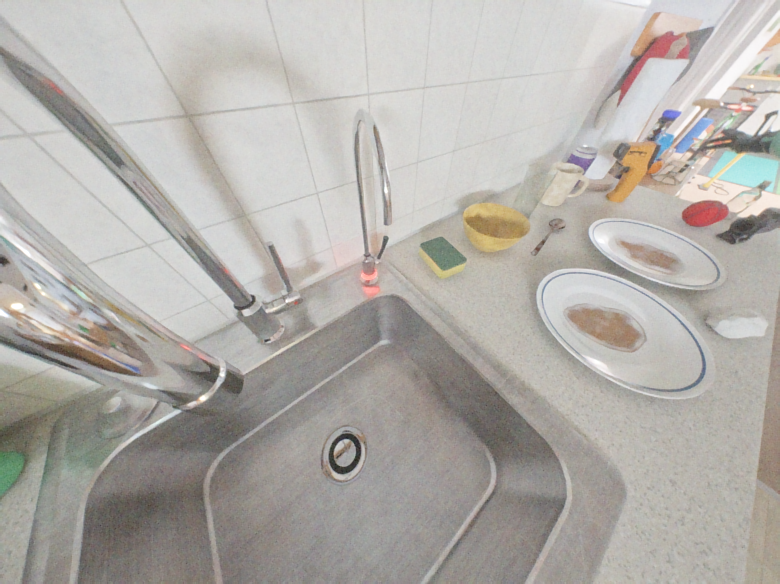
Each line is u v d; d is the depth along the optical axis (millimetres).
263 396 380
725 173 3067
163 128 206
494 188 677
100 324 61
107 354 64
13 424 274
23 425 277
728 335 360
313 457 392
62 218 201
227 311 365
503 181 686
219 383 101
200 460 362
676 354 335
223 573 307
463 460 391
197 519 327
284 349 348
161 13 170
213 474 376
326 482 371
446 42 318
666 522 227
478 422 389
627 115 609
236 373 114
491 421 354
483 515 331
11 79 108
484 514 331
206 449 364
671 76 538
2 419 265
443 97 371
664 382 304
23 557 208
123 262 246
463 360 344
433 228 571
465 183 565
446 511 349
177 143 217
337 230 403
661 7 651
